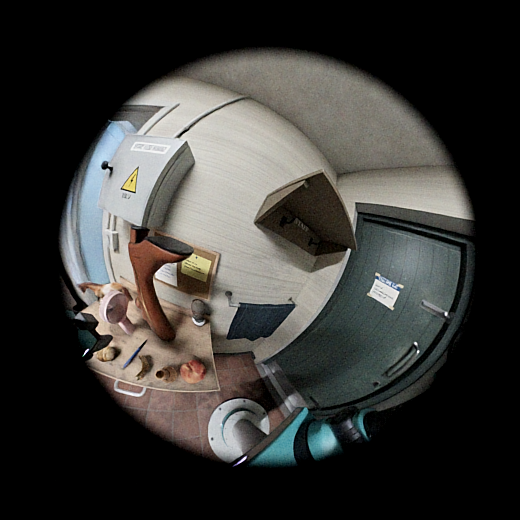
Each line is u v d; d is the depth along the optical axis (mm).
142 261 61
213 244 309
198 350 161
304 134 216
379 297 217
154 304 93
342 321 378
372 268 319
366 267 362
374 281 284
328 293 463
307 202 243
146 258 67
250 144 192
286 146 249
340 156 266
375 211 269
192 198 210
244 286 422
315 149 307
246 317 381
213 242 307
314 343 447
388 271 203
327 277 496
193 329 246
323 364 263
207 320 357
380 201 186
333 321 434
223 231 312
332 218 244
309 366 325
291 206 324
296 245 483
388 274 200
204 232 279
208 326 323
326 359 279
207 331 289
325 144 233
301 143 258
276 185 333
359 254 430
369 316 228
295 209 333
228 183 253
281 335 591
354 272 439
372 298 261
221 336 465
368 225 370
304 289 614
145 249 62
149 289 85
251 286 439
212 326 406
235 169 236
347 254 449
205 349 187
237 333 401
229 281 382
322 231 402
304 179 149
